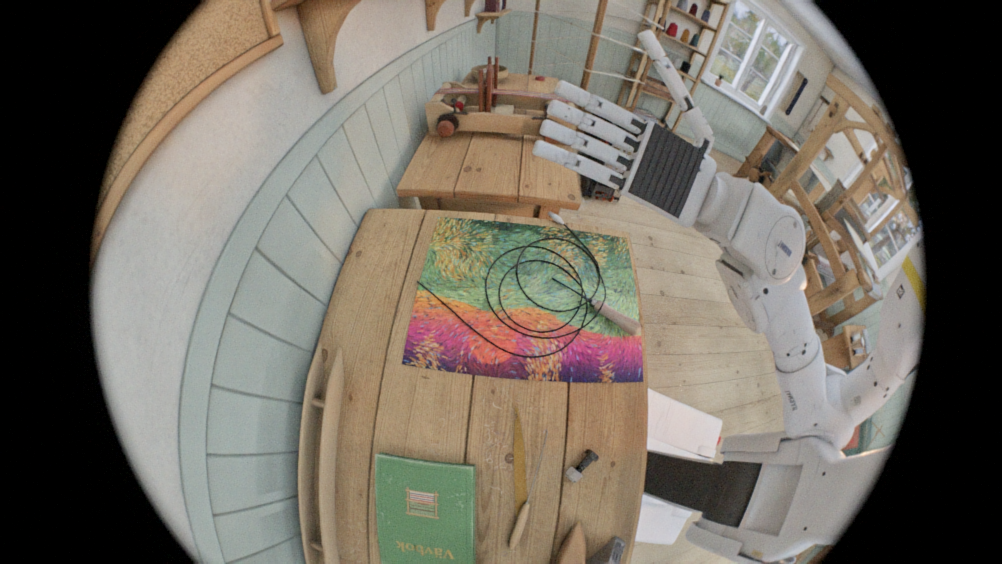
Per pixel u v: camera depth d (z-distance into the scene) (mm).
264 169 214
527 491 295
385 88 452
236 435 164
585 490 296
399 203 698
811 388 150
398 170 647
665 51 1474
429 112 603
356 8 223
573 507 283
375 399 343
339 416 322
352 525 236
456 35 774
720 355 1136
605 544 246
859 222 544
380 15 297
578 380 375
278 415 260
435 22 502
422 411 342
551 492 295
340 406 328
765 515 125
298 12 121
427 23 495
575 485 300
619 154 198
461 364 378
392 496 261
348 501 257
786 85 1030
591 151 198
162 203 71
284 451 253
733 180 165
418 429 329
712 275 1382
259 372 235
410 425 331
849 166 731
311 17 139
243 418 186
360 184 475
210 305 152
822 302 769
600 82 2005
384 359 374
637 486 294
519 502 286
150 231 61
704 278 1365
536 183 591
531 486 299
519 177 602
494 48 1768
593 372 381
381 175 558
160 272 81
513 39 1692
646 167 190
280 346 286
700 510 246
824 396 130
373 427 324
